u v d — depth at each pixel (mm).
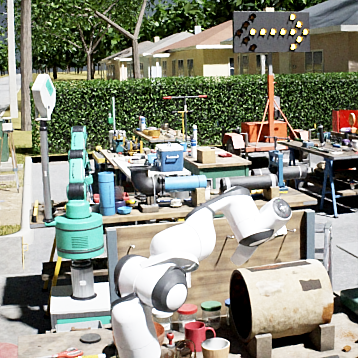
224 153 8098
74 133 4762
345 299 2778
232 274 2512
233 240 2753
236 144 11919
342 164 9942
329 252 4806
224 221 2734
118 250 2612
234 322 2519
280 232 2009
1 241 6660
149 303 1567
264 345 2290
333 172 9420
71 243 4317
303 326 2380
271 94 12096
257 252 2791
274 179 5414
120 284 1623
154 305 1551
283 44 11946
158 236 1635
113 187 5022
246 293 2574
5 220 7593
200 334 2397
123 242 2615
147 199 5151
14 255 6377
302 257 2857
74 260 4446
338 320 2664
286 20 11922
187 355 2236
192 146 7919
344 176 10112
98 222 4407
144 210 5071
